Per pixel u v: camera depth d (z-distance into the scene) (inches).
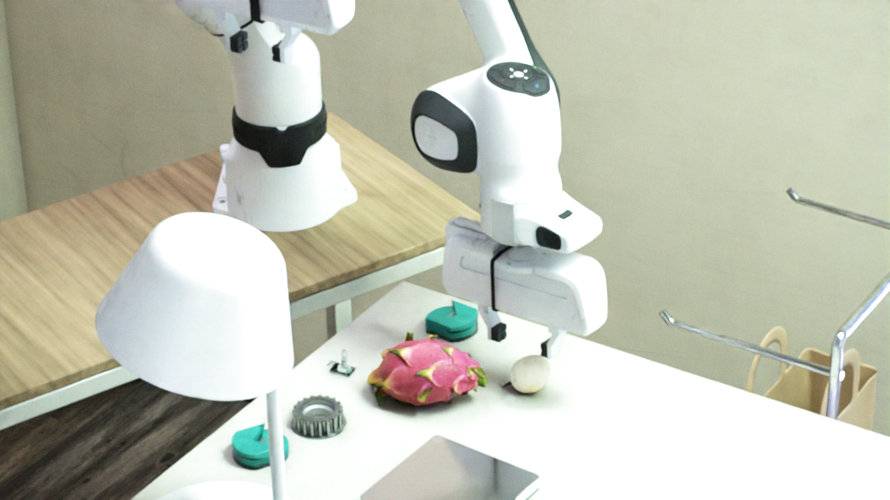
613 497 95.26
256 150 113.23
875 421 136.08
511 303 99.70
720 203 135.42
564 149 140.14
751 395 101.49
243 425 100.24
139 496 95.84
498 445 98.63
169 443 162.24
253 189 114.48
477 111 96.07
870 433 98.75
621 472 96.76
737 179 133.97
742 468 96.80
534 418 100.33
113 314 85.40
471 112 96.41
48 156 167.04
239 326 84.25
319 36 147.11
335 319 131.07
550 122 95.53
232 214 115.87
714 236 136.74
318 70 112.93
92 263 112.52
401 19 142.71
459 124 96.44
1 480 158.57
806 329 135.96
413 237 114.10
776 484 95.75
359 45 145.57
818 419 99.77
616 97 136.22
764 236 134.69
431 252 114.28
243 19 108.86
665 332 142.10
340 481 96.58
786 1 126.71
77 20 158.98
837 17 125.33
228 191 115.52
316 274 111.23
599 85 136.52
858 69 126.06
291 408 101.31
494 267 99.70
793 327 136.44
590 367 103.70
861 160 128.59
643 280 141.25
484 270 100.12
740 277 137.00
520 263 98.61
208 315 83.74
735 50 130.06
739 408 100.64
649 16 132.32
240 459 97.53
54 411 165.87
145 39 156.04
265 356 85.43
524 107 94.76
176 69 155.64
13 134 167.33
